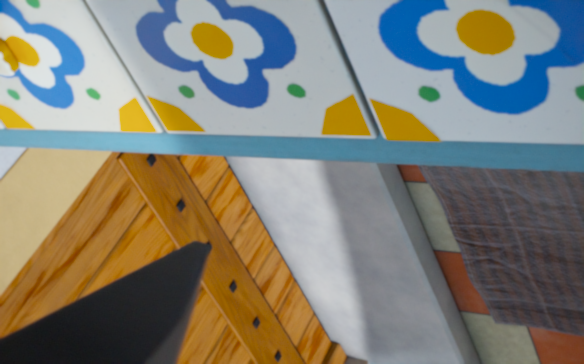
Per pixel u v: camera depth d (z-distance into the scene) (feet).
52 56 1.699
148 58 1.577
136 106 1.695
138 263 5.511
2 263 4.389
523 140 1.324
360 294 6.681
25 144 2.020
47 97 1.810
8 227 4.407
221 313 6.152
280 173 6.031
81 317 0.199
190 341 5.936
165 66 1.572
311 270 6.742
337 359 7.326
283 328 6.783
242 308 6.313
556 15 1.142
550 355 6.584
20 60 1.757
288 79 1.455
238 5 1.384
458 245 6.074
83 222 5.139
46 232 4.597
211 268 6.019
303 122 1.516
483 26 1.205
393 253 6.120
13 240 4.435
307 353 7.063
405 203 5.897
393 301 6.551
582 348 6.350
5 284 4.410
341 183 5.815
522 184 5.398
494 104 1.296
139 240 5.508
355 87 1.406
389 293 6.498
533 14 1.156
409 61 1.309
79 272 5.134
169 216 5.664
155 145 1.790
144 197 5.485
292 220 6.372
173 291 0.227
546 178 5.278
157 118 1.713
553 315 6.189
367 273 6.437
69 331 0.192
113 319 0.203
